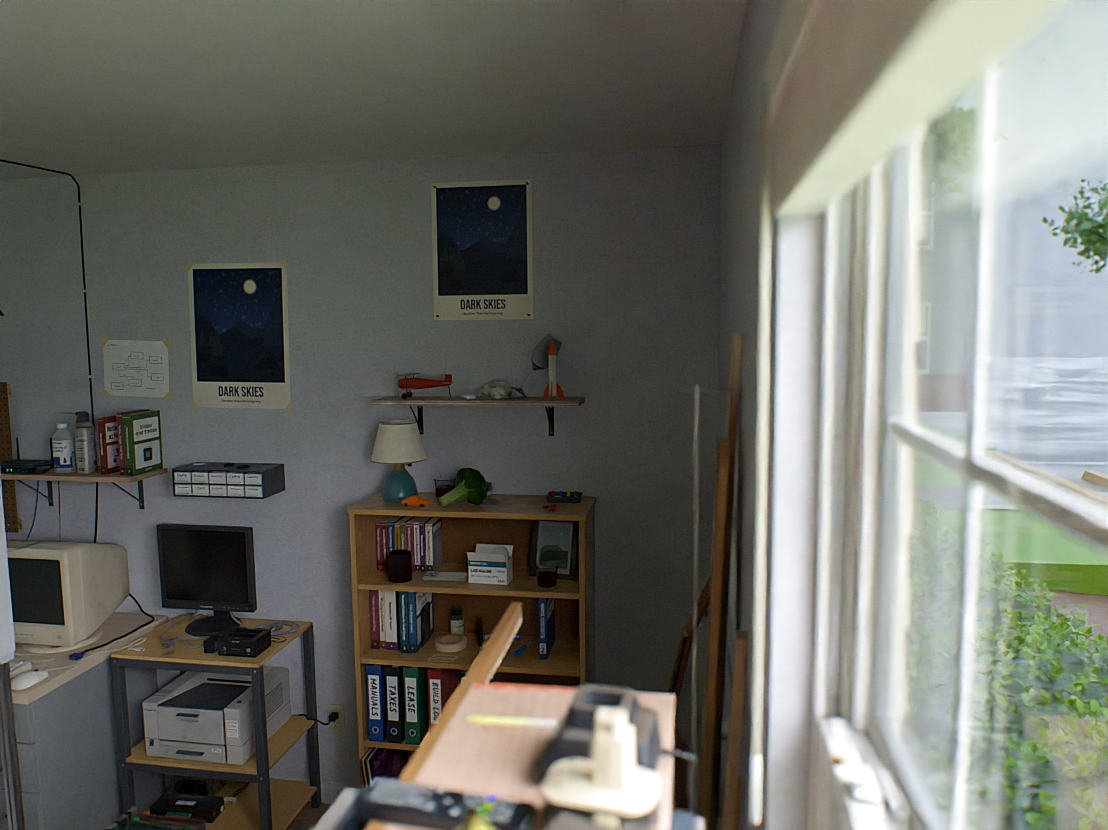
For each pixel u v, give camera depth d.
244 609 2.949
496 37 1.664
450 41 1.684
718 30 1.634
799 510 0.975
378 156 2.814
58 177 3.072
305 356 2.983
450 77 1.930
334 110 2.209
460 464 2.930
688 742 2.898
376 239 2.896
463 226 2.839
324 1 1.466
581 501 2.763
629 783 0.791
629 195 2.740
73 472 3.016
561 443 2.862
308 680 3.059
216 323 3.025
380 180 2.872
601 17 1.561
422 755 0.967
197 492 2.933
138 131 2.401
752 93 1.354
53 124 2.297
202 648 2.809
